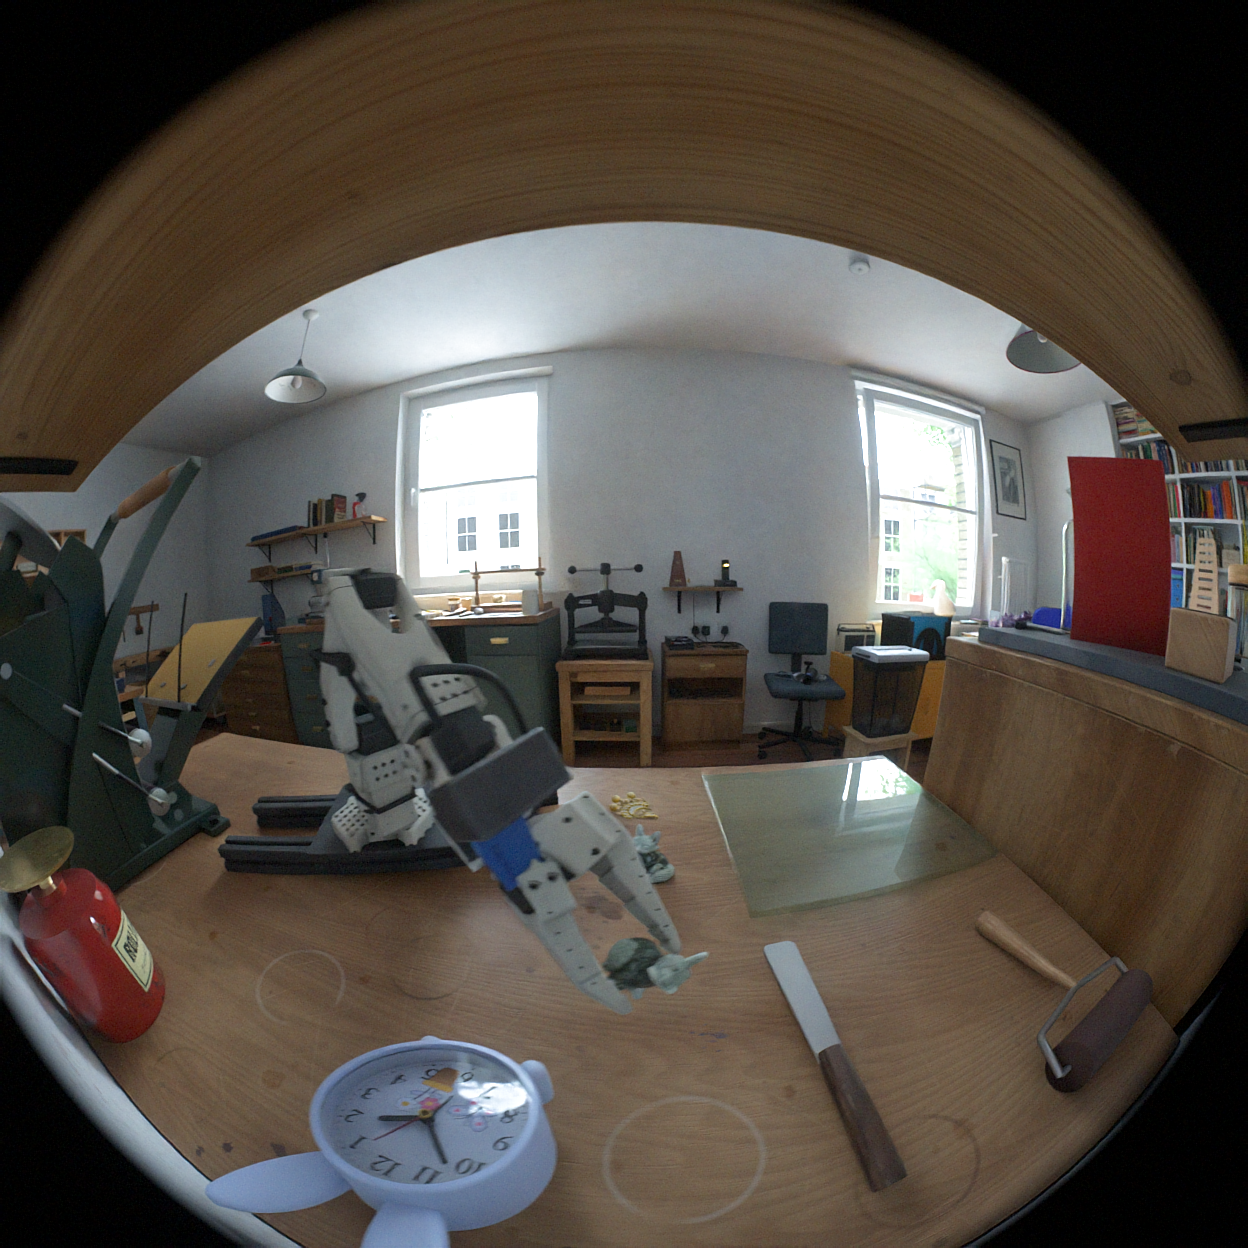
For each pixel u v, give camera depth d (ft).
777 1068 0.463
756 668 8.674
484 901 0.990
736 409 7.633
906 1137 0.213
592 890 1.055
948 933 0.660
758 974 0.713
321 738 7.461
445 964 0.749
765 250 3.962
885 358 6.340
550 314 6.082
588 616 8.701
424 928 0.857
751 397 7.547
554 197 0.209
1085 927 0.435
